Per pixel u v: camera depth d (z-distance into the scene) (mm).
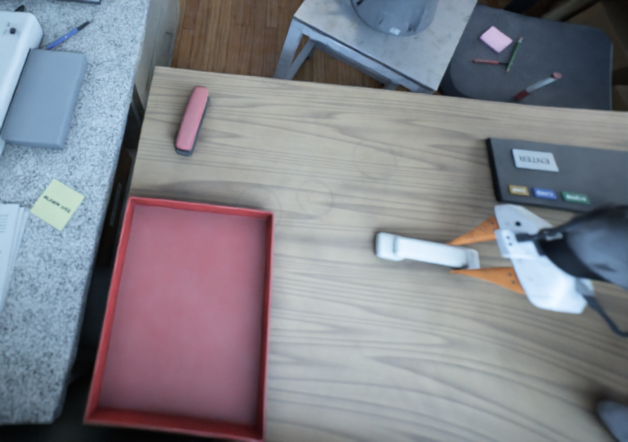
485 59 1248
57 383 639
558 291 563
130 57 908
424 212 775
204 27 1870
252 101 868
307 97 876
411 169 812
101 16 955
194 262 721
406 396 646
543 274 574
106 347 648
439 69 1008
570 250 548
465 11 1092
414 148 832
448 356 672
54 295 694
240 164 806
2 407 628
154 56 1267
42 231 740
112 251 1320
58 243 732
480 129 855
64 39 917
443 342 680
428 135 845
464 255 699
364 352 669
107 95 865
